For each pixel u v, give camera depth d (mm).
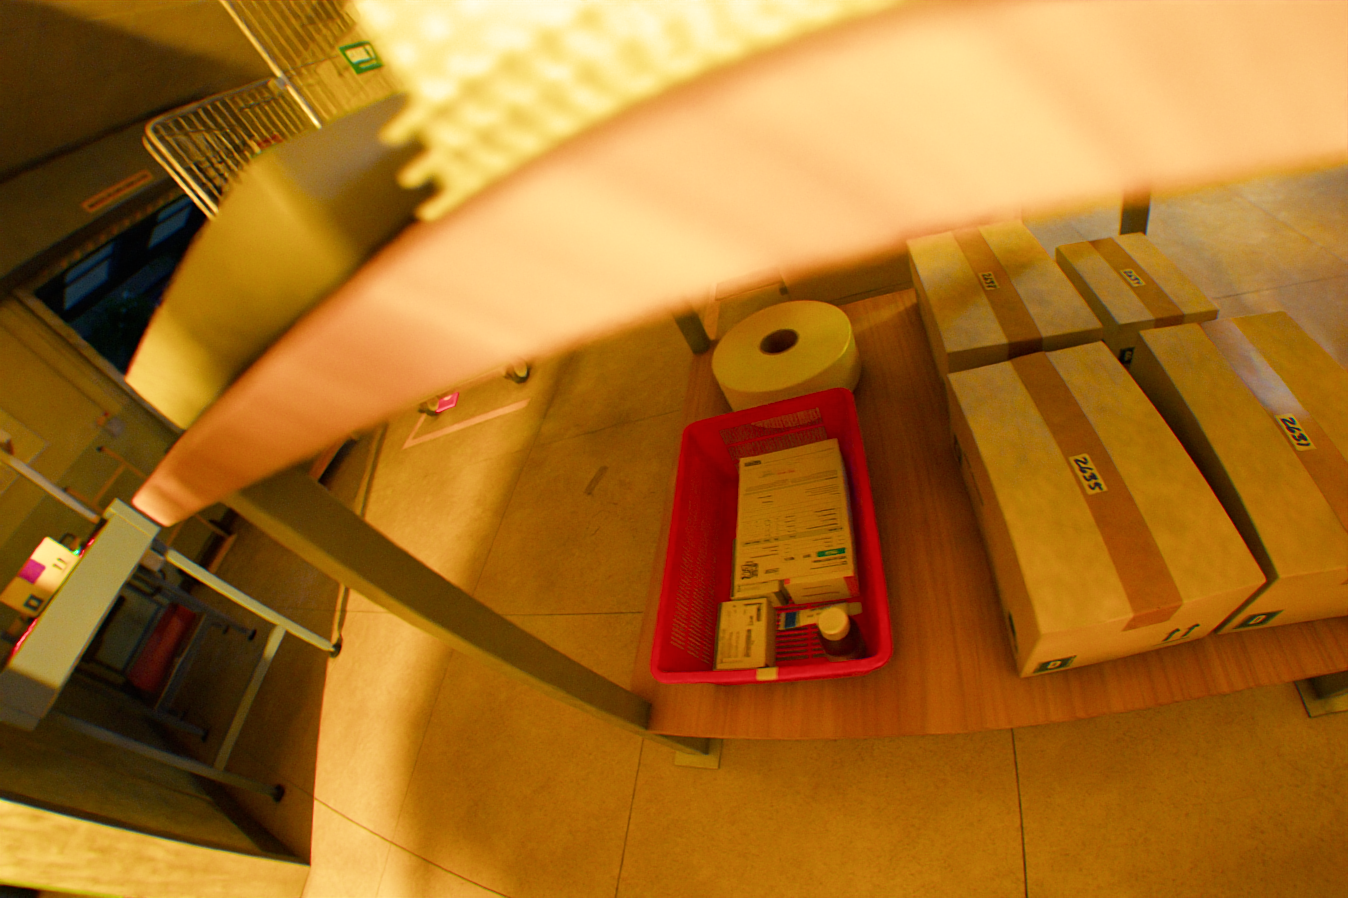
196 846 661
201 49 2158
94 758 807
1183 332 429
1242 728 394
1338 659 264
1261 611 298
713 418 742
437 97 90
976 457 502
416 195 161
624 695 565
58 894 1207
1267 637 315
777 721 532
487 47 82
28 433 1842
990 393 519
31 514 1822
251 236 123
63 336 2021
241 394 113
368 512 1892
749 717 549
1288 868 283
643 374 1567
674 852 650
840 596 588
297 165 115
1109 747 478
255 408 115
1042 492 419
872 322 909
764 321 906
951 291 660
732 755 722
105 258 3781
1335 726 328
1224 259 810
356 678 1244
